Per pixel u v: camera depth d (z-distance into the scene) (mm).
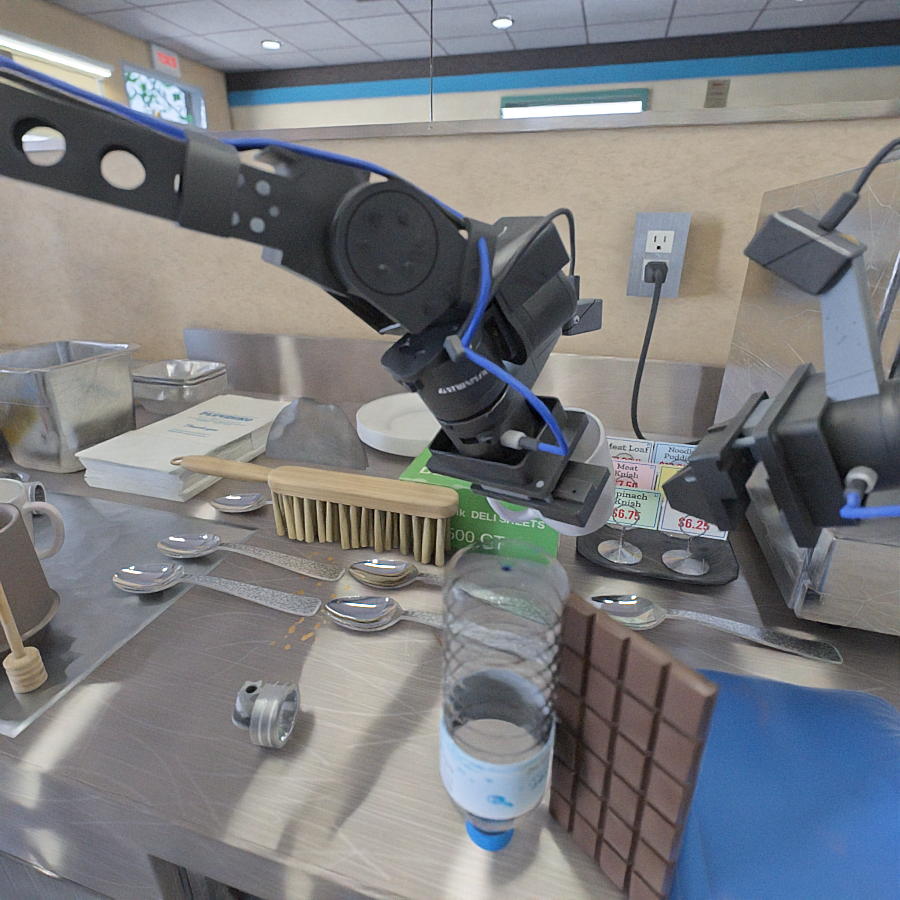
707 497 277
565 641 247
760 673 403
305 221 251
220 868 302
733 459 273
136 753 338
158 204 222
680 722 204
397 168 862
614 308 844
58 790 326
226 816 302
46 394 657
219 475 572
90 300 1140
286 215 246
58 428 680
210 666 405
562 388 892
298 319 1013
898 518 354
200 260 1028
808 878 272
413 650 422
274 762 333
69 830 413
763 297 595
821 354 421
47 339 1216
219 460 578
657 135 747
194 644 426
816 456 262
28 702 373
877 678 399
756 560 541
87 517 609
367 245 251
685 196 763
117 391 748
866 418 260
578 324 380
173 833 303
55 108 197
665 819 227
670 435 868
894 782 301
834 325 264
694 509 301
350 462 638
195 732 352
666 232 743
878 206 358
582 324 384
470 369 307
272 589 491
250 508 607
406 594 486
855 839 287
